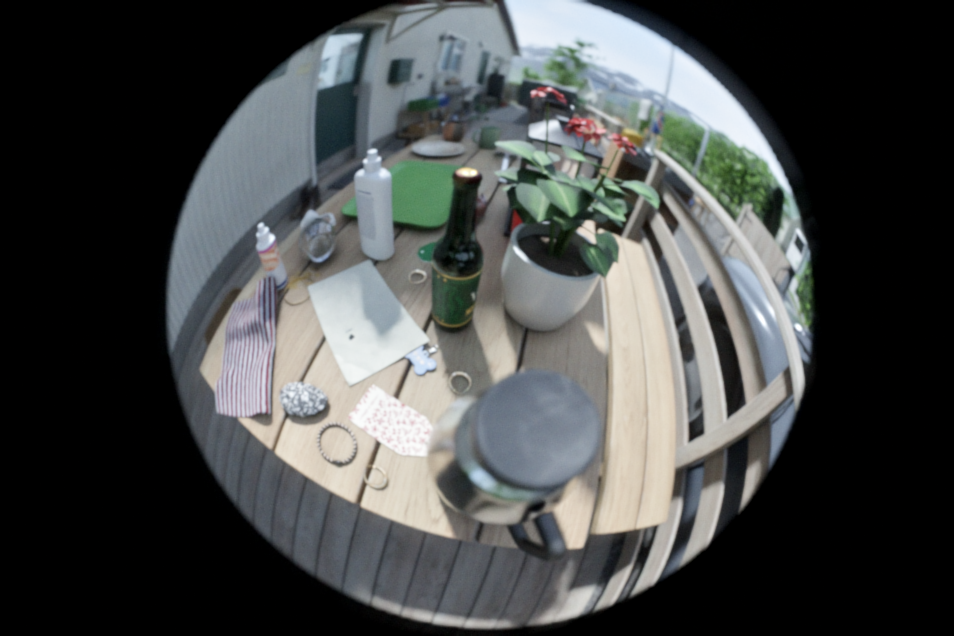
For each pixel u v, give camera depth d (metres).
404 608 0.357
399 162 0.760
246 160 0.989
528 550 0.155
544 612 0.400
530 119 4.711
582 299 0.371
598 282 0.538
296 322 0.368
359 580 0.429
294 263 0.449
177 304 0.626
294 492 0.645
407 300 0.435
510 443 0.125
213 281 1.060
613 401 0.694
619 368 0.768
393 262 0.486
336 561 0.470
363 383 0.333
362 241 0.465
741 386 0.580
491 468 0.115
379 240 0.446
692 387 0.919
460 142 1.032
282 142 1.294
